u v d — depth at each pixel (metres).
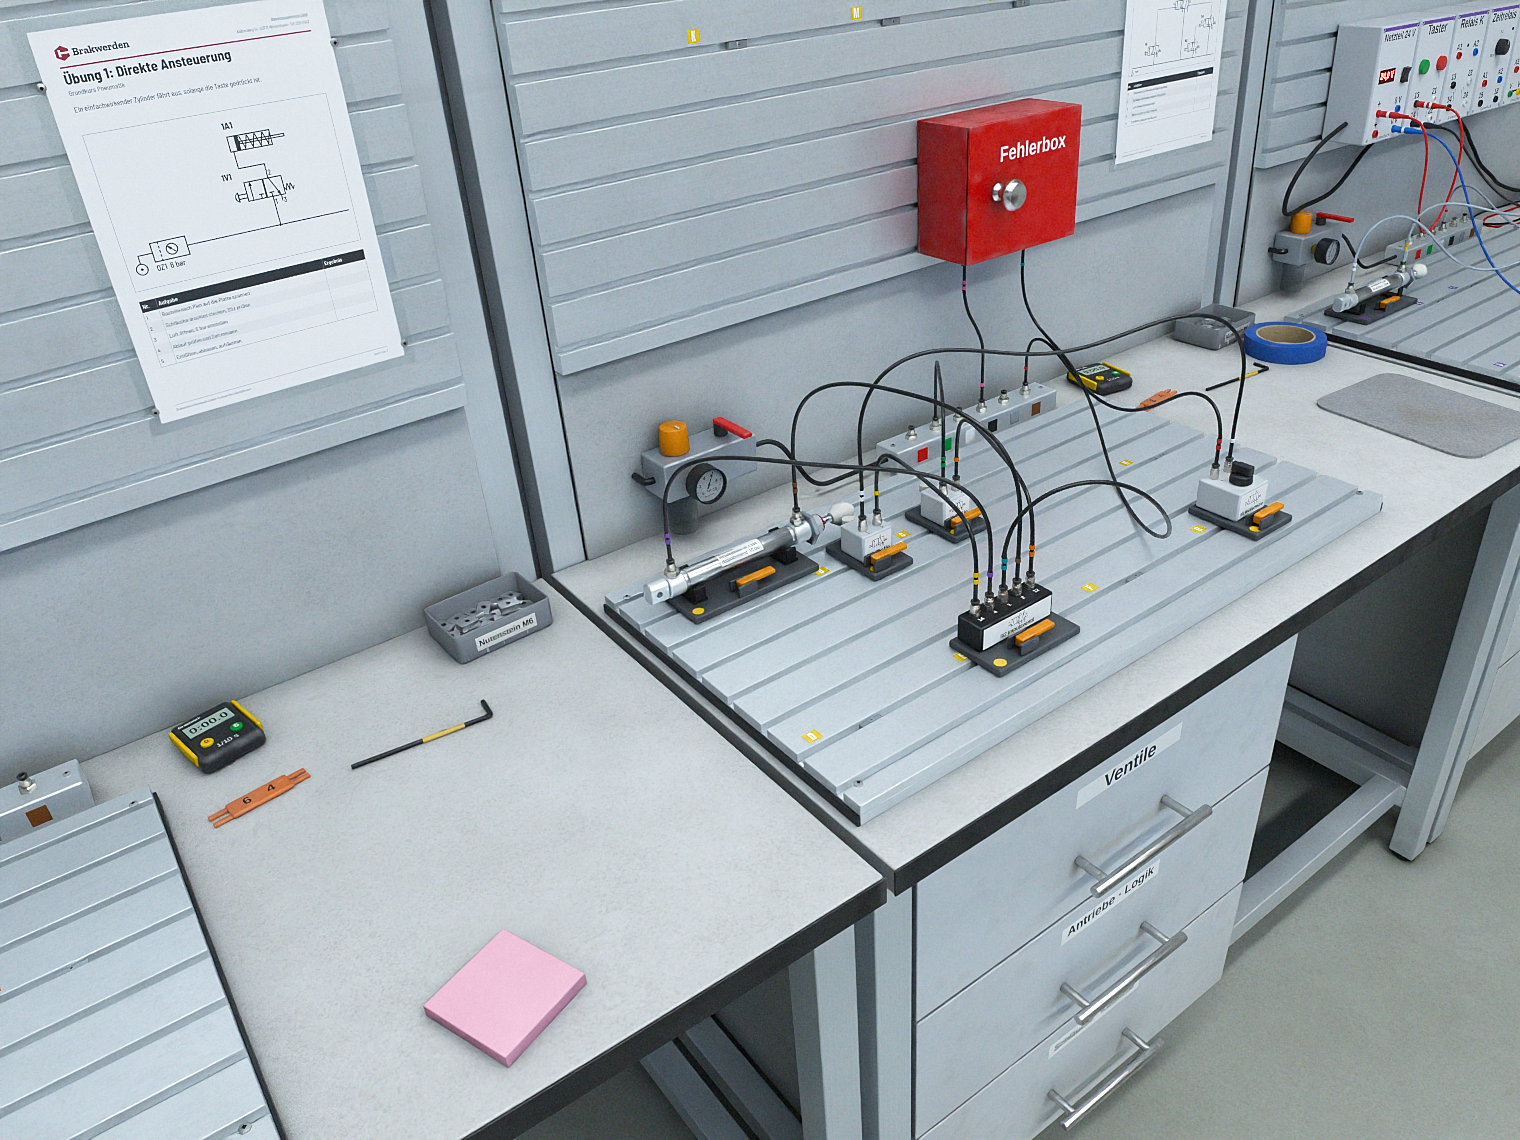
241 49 0.834
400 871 0.850
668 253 1.126
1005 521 1.205
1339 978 1.607
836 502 1.269
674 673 1.045
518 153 1.013
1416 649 1.748
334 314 0.953
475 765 0.951
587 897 0.815
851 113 1.190
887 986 0.938
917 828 0.852
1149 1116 1.450
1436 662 1.727
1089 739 0.925
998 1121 1.194
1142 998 1.300
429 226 0.975
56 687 0.951
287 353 0.943
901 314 1.366
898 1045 0.990
